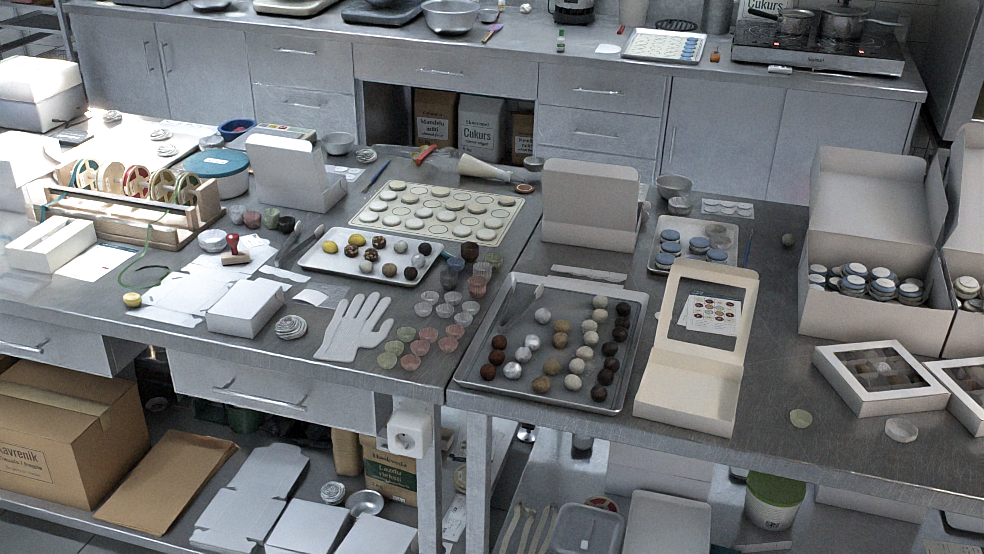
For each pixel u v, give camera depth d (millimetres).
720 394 1521
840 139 3218
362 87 3710
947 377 1518
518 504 2172
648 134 3401
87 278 1821
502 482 2589
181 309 1724
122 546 2351
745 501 2161
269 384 1686
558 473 2284
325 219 2079
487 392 1515
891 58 3089
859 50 3171
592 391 1481
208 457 2289
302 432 2393
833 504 2199
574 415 1467
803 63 3180
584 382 1538
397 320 1706
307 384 1655
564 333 1621
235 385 1715
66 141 2434
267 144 2024
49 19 4295
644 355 1620
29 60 2602
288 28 3597
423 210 2103
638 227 1961
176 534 2080
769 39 3279
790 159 3309
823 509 2190
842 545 2089
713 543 2087
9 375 2239
